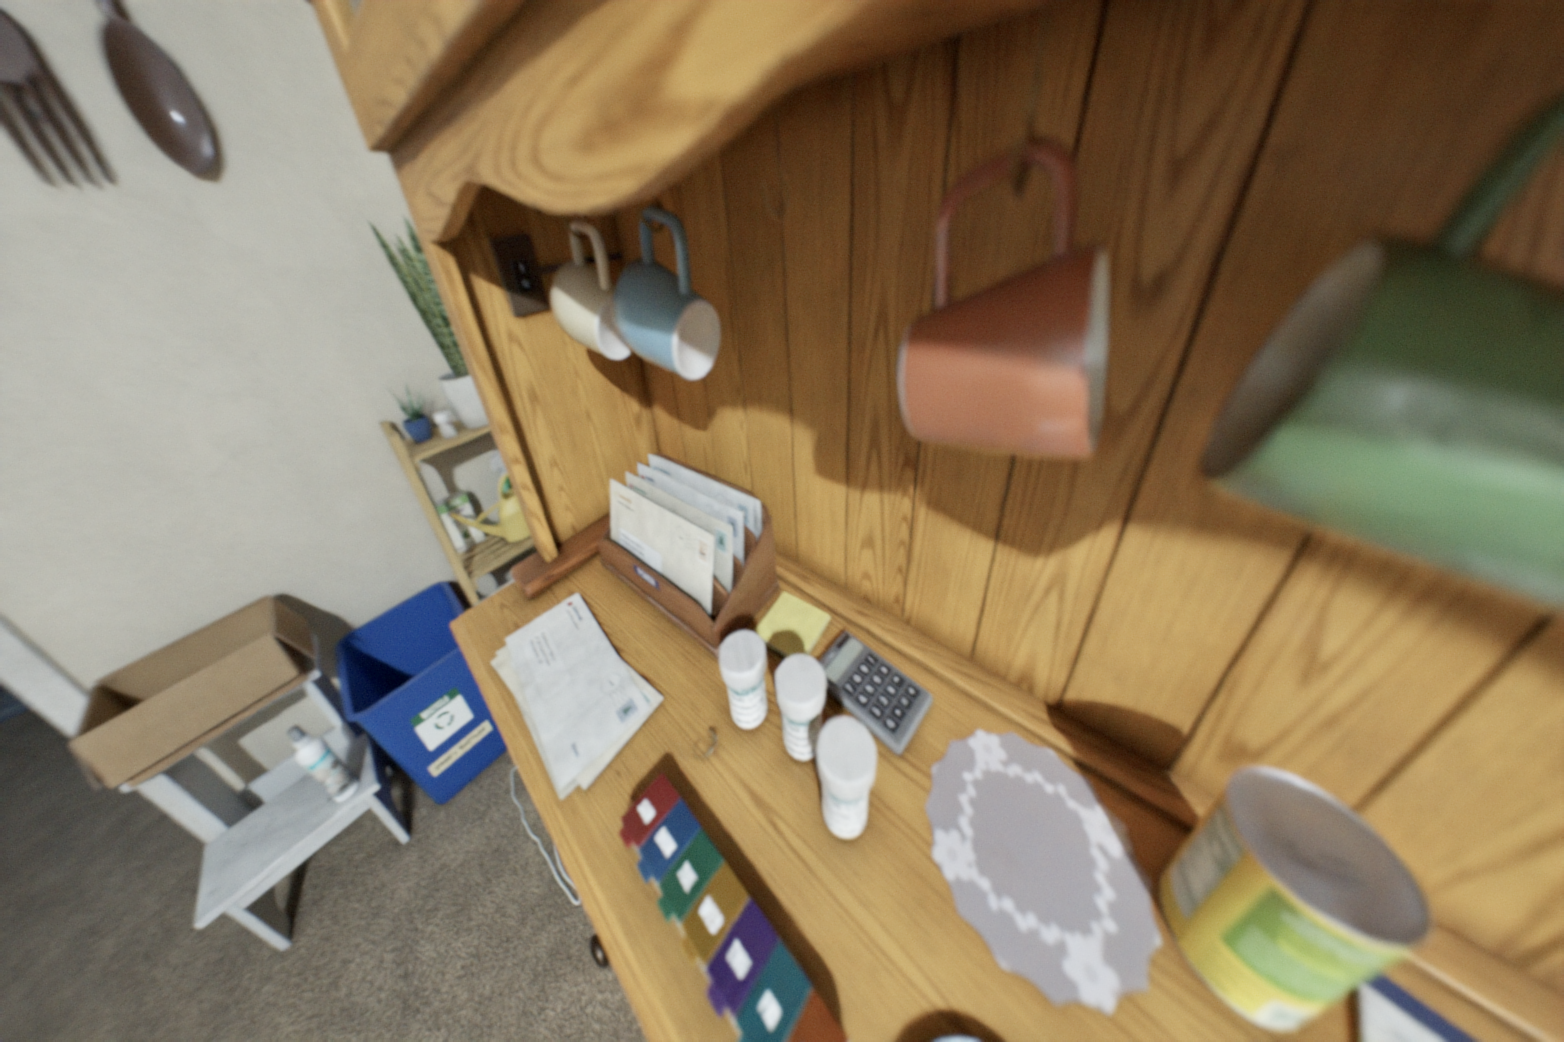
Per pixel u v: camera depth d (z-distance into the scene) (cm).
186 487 100.5
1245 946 24.2
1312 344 16.6
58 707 93.2
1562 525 10.8
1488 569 12.2
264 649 98.8
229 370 101.4
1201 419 26.8
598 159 19.9
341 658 120.6
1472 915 26.2
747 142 42.6
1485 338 10.9
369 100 35.7
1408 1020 24.3
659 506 55.2
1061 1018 26.3
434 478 138.4
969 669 45.8
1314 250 21.6
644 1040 87.3
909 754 39.6
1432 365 11.3
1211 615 30.1
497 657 53.6
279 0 94.7
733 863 34.5
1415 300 11.5
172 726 89.4
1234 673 30.4
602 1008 91.6
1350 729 27.1
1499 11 16.5
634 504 59.2
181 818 111.6
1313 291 15.8
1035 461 34.6
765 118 40.3
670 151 16.6
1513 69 16.7
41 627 89.9
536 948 100.5
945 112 30.4
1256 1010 25.0
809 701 35.8
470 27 20.7
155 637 102.0
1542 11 16.0
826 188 38.6
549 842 117.8
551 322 59.5
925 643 49.0
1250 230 22.8
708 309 37.6
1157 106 23.5
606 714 45.4
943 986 27.9
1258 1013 25.0
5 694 184.6
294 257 105.0
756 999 27.7
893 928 30.4
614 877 34.6
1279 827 23.7
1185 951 27.6
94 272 85.4
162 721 88.5
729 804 38.0
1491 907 25.5
